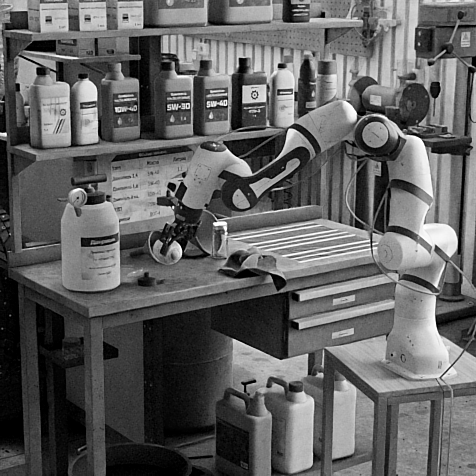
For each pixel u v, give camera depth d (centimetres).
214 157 315.1
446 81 631.8
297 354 367.6
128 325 404.4
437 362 317.4
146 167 371.1
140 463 381.6
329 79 384.6
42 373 445.4
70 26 333.4
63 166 426.6
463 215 637.1
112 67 344.4
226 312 384.7
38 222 449.9
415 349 318.2
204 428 424.5
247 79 365.6
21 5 435.5
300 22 373.1
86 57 360.9
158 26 343.3
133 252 363.5
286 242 383.7
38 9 321.2
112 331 414.3
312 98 381.2
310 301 363.7
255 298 370.3
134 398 408.3
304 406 380.1
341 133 316.7
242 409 375.5
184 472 368.9
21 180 456.7
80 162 415.7
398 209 316.7
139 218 373.3
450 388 311.0
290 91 376.0
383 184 645.9
